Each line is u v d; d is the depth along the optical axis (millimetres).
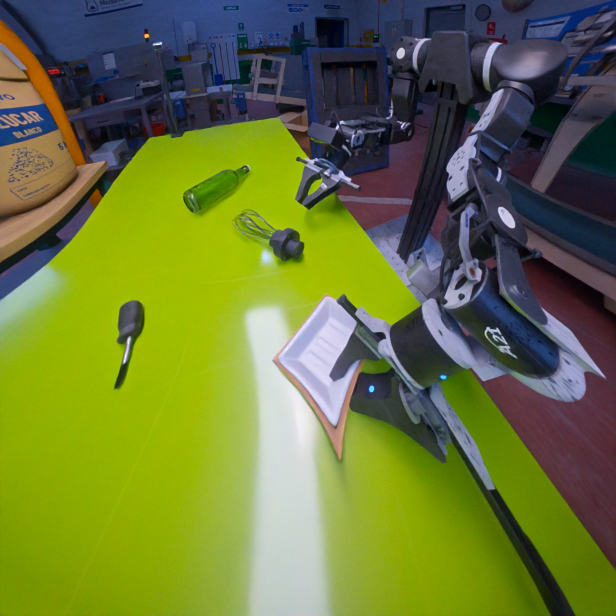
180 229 444
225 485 150
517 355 101
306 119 2896
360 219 1465
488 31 2534
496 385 574
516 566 142
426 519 144
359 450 155
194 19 4653
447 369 118
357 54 1731
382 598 134
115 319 243
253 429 164
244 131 1018
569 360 98
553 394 97
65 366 211
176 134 989
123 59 1991
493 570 141
